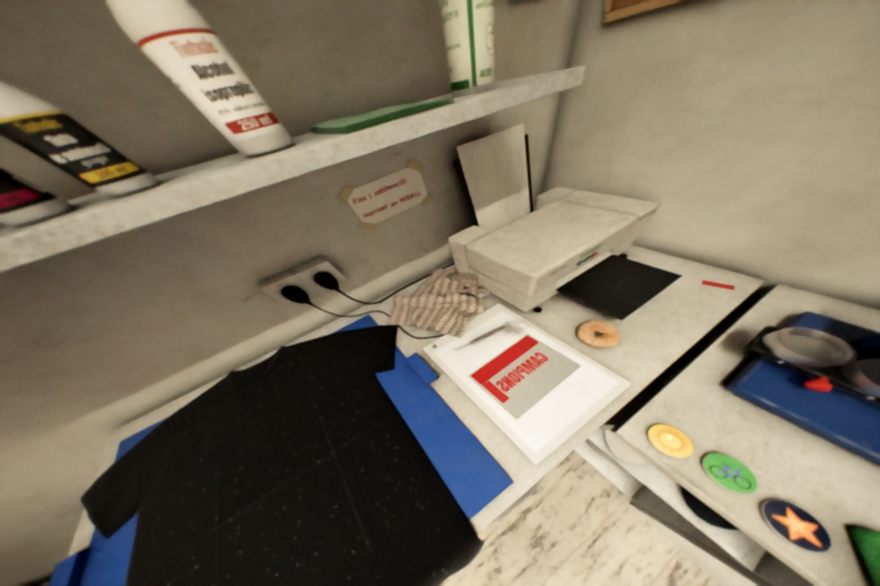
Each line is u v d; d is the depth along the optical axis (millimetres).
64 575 355
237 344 577
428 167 510
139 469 460
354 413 463
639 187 579
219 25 256
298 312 608
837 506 281
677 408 380
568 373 443
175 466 451
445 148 499
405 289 726
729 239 525
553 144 655
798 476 304
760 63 350
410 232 616
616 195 632
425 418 435
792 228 445
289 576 316
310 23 288
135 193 209
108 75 243
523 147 554
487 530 881
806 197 408
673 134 470
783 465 313
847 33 295
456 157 529
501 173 564
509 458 372
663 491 519
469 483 356
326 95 342
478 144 494
